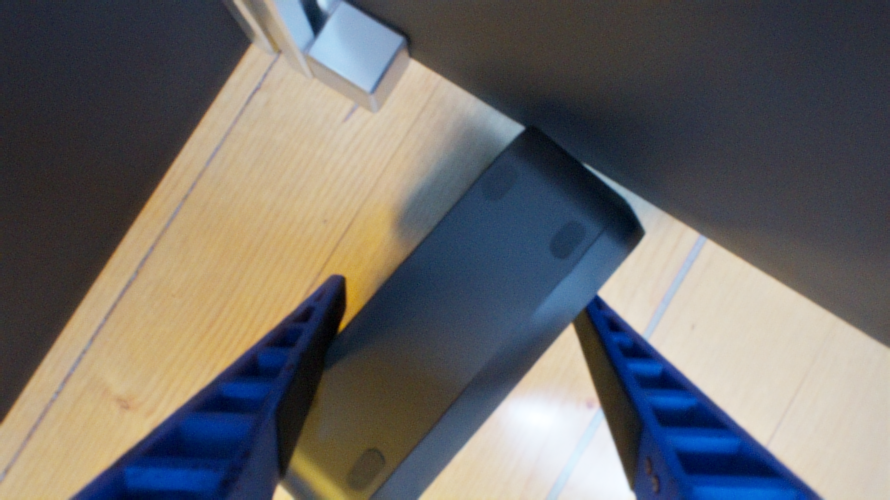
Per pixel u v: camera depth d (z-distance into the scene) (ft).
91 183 0.705
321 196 0.853
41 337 0.792
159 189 0.850
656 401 0.468
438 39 0.747
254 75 0.863
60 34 0.542
